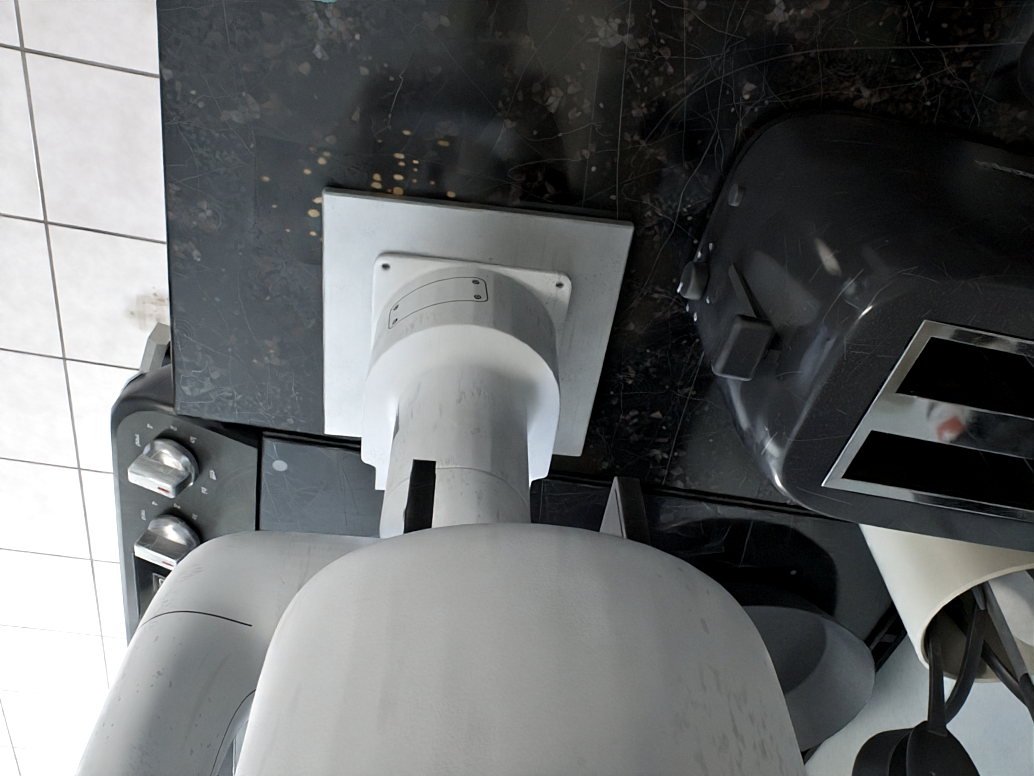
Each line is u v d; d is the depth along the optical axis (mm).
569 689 97
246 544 383
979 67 501
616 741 93
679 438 672
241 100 506
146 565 786
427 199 542
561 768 89
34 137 1452
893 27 486
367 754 92
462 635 102
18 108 1419
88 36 1352
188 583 361
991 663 587
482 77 500
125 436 697
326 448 666
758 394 445
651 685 100
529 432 553
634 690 99
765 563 755
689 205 551
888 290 376
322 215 541
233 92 503
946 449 482
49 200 1520
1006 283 373
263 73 497
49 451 1878
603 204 550
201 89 502
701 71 500
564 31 485
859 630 815
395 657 101
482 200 547
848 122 490
